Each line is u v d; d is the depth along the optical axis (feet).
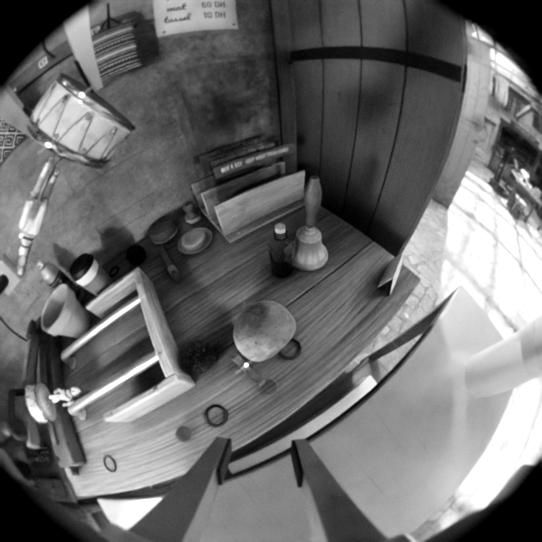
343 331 0.892
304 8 0.439
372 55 0.545
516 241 4.369
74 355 0.862
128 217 1.303
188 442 0.625
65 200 0.843
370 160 1.165
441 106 0.492
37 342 0.680
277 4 0.459
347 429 0.694
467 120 2.719
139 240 1.512
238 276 1.142
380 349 2.329
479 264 3.938
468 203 6.003
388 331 3.335
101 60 0.296
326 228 1.328
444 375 0.735
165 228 1.334
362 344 0.841
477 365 0.613
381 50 0.474
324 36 0.618
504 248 4.194
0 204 0.369
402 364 0.844
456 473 0.327
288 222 1.394
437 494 0.290
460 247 4.408
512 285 3.226
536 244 4.079
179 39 0.537
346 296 1.003
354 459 0.593
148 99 0.801
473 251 4.262
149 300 0.900
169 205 1.488
